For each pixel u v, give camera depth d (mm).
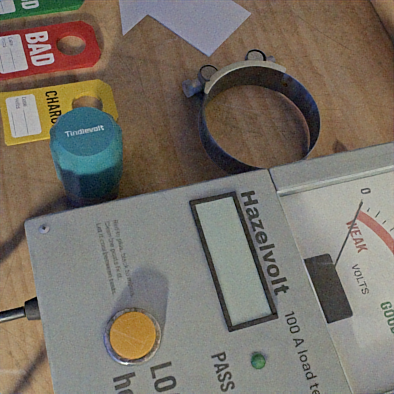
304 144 426
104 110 407
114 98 418
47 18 441
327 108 445
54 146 308
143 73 432
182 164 403
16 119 393
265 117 432
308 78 455
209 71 411
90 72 425
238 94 437
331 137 433
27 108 398
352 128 440
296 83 421
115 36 444
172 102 425
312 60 464
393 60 478
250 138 421
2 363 327
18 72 410
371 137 439
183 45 450
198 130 417
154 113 418
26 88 411
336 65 466
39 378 327
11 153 386
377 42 484
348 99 452
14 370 326
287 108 439
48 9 440
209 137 390
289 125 432
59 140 305
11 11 433
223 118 425
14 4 437
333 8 494
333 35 480
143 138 407
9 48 418
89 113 315
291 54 463
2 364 327
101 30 444
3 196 372
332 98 450
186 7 466
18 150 388
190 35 454
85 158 304
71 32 434
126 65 433
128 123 411
